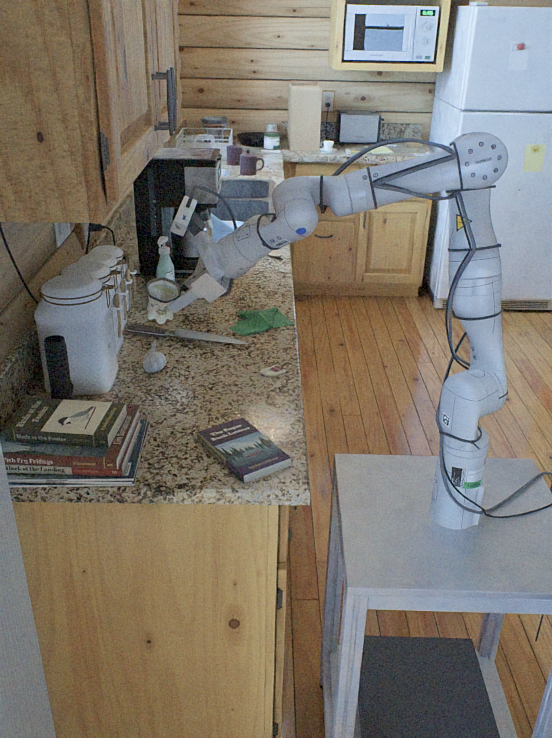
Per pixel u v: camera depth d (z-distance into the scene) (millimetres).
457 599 1285
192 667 1505
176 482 1289
